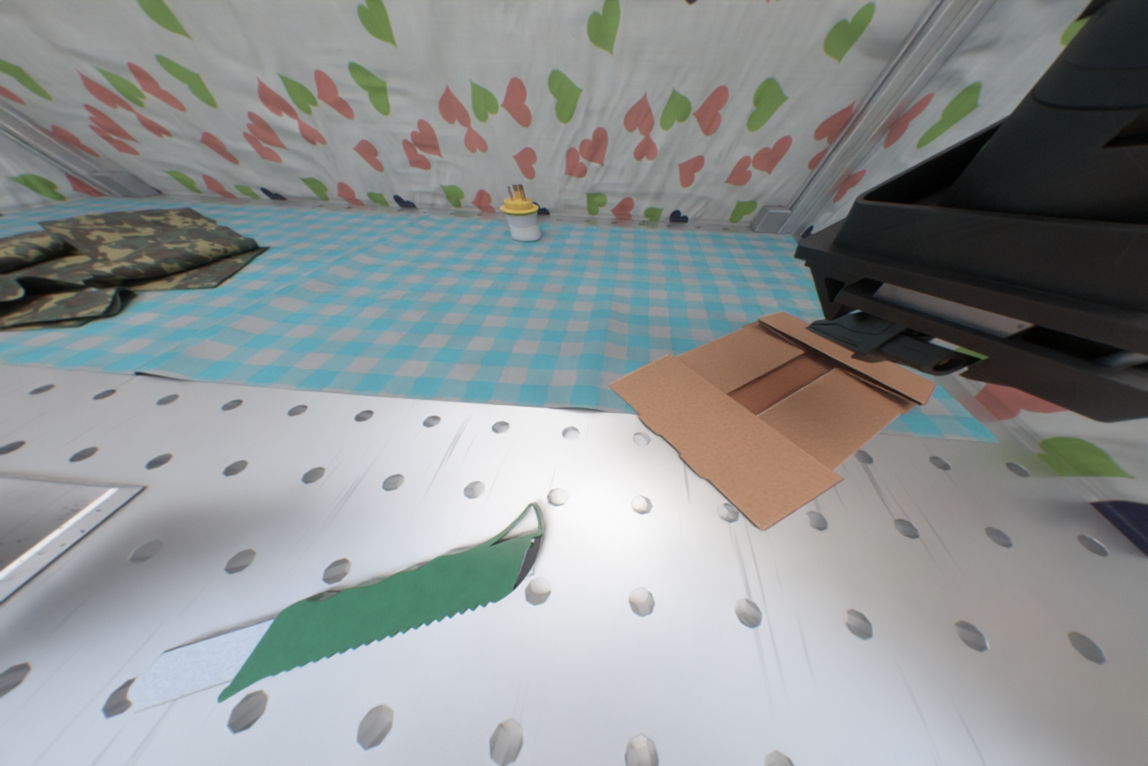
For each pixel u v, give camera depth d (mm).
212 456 143
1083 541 131
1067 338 64
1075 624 106
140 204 406
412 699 89
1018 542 126
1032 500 139
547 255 323
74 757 80
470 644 98
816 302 266
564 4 238
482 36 259
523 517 121
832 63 256
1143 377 57
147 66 299
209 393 171
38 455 141
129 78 311
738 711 89
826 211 348
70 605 102
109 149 388
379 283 268
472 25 253
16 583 104
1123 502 130
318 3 248
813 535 125
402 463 144
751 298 268
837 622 105
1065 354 62
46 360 186
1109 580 117
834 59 254
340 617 95
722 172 350
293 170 394
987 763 83
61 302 218
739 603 116
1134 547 126
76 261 273
